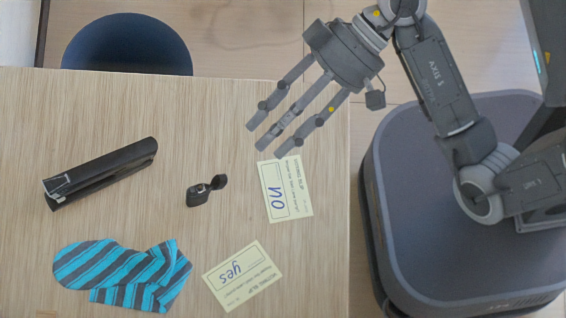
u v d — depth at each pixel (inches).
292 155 71.01
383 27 64.48
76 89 73.31
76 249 68.25
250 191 69.97
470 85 104.74
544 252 86.66
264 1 109.16
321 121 67.54
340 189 69.90
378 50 65.50
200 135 71.74
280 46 106.95
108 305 66.77
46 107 72.75
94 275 67.44
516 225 87.56
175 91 73.15
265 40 107.26
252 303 66.68
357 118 103.46
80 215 69.41
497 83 104.77
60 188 67.51
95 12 108.86
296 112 65.46
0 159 71.15
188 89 73.20
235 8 108.86
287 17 108.34
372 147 91.35
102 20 95.87
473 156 64.98
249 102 72.72
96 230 68.96
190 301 66.81
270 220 69.02
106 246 68.02
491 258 86.62
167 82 73.45
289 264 67.75
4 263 68.03
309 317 66.18
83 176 68.06
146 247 68.42
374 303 95.41
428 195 89.25
